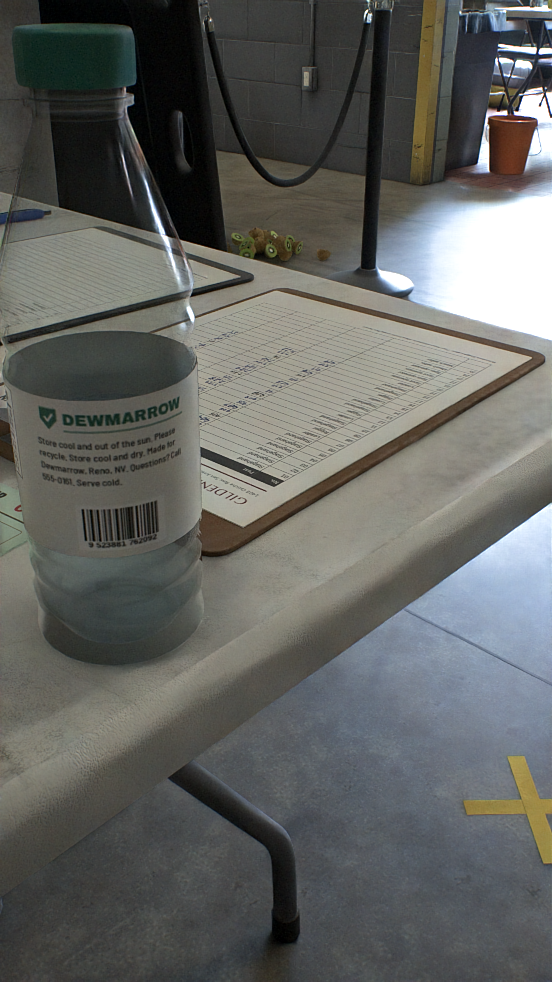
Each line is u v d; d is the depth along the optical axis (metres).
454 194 4.605
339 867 1.153
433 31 4.439
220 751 1.322
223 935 1.071
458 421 0.530
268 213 4.223
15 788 0.294
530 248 3.721
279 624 0.369
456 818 1.220
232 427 0.512
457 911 1.100
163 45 1.887
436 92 4.608
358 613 0.403
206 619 0.368
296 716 1.385
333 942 1.064
